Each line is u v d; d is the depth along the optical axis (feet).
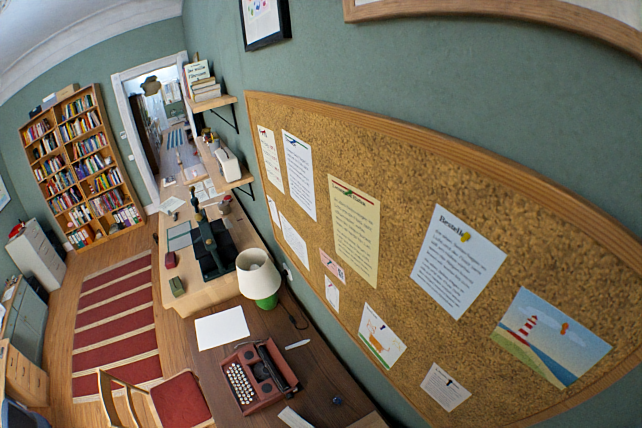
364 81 1.037
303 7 1.152
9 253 4.568
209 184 7.461
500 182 0.597
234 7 2.085
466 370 0.947
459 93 0.667
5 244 4.446
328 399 2.709
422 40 0.687
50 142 6.318
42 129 5.782
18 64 3.490
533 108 0.463
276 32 1.432
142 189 11.010
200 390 3.409
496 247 0.684
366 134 1.113
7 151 4.926
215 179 3.951
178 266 4.504
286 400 2.723
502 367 0.721
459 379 1.010
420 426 1.733
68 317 5.701
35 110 5.207
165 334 5.898
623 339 0.198
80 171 7.890
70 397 3.034
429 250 1.000
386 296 1.470
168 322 6.278
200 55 5.368
